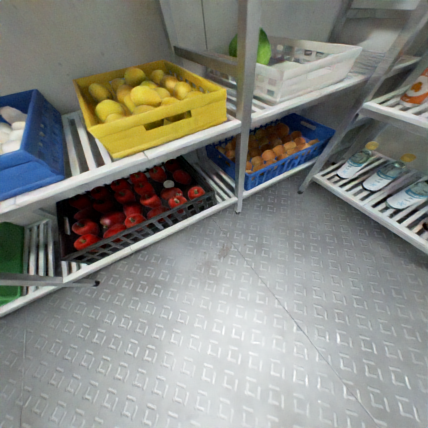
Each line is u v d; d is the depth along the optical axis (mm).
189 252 823
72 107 532
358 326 606
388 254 746
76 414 529
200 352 596
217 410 512
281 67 575
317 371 546
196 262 790
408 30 368
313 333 604
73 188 336
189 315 665
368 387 517
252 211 939
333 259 752
